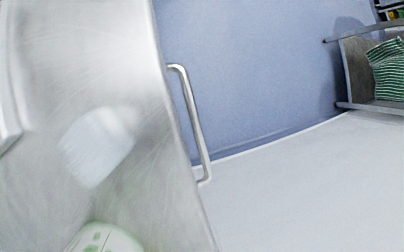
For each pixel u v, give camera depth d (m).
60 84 0.069
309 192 0.452
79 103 0.074
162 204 0.091
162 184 0.089
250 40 0.959
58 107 0.071
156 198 0.090
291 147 0.817
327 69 1.102
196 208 0.095
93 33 0.069
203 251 0.103
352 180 0.404
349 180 0.412
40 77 0.065
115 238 0.078
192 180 0.093
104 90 0.076
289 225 0.357
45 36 0.061
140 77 0.078
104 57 0.073
